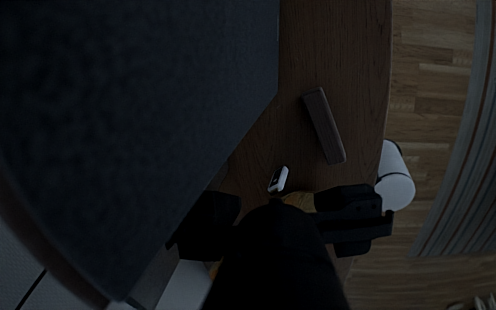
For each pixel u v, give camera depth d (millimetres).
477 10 512
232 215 202
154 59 69
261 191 404
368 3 221
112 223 57
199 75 100
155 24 65
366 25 235
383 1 214
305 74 286
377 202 142
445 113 742
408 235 1087
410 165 894
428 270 1200
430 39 638
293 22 257
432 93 727
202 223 155
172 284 523
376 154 311
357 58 258
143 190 72
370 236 136
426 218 999
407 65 713
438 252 1089
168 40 74
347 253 157
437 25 604
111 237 56
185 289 580
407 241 1111
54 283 213
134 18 55
